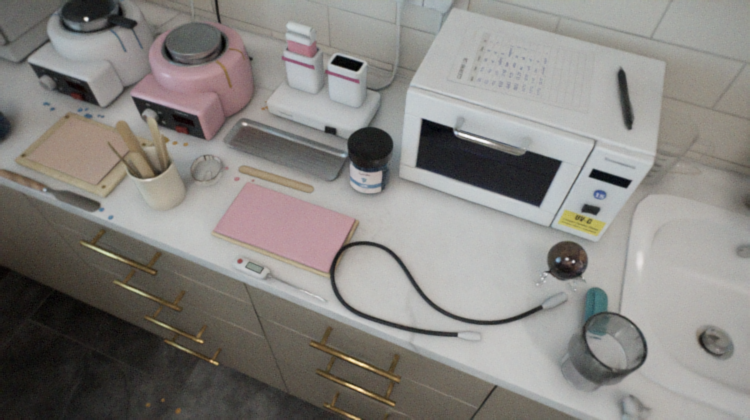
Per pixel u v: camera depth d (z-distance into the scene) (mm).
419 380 917
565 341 751
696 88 866
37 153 913
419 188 913
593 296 774
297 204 863
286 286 790
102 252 930
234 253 822
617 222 882
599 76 776
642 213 887
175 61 932
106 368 1574
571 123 713
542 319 771
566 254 739
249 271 790
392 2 969
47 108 1003
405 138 826
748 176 952
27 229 1181
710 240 914
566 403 698
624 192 734
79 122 961
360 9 1009
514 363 729
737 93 846
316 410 1520
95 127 955
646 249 844
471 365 726
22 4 1024
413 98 753
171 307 1041
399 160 951
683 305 936
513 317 764
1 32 1013
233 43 955
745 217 890
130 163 821
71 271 1335
